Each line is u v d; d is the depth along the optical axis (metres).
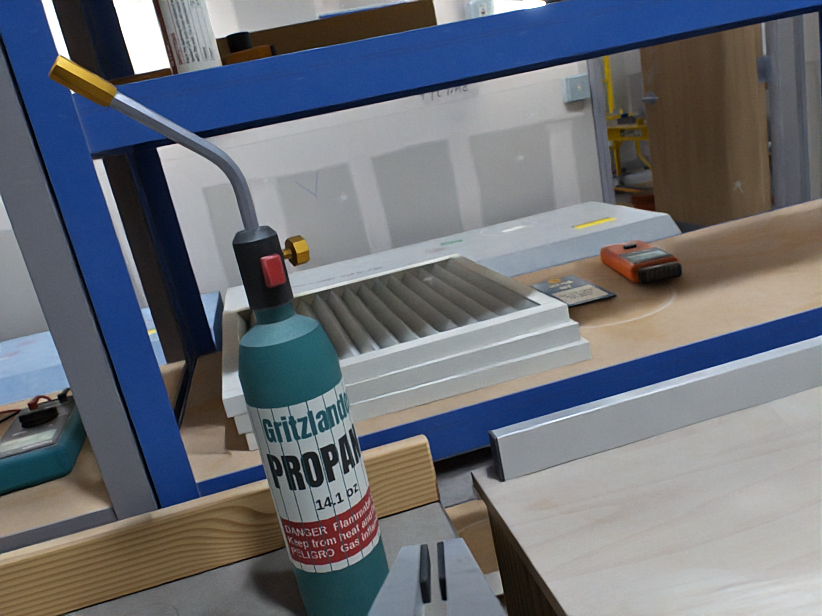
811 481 0.596
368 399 0.749
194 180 2.641
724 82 3.436
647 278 0.995
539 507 0.638
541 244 2.314
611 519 0.600
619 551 0.559
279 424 0.495
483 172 2.877
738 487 0.608
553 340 0.784
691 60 3.626
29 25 0.567
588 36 0.671
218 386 0.953
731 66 3.364
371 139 2.748
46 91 0.580
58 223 0.605
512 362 0.771
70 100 0.586
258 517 0.659
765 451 0.652
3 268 2.568
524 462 0.690
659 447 0.695
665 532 0.570
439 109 2.779
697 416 0.722
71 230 0.608
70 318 0.624
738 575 0.508
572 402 0.758
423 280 1.088
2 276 2.573
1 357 2.283
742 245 1.103
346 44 0.625
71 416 0.836
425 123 2.780
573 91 2.825
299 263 0.510
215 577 0.650
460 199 2.881
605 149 2.957
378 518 0.689
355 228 2.814
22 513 0.700
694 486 0.622
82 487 0.731
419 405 0.761
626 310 0.922
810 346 0.734
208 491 0.692
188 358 1.091
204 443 0.778
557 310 0.787
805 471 0.611
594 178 2.988
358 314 0.973
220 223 2.697
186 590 0.639
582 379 0.755
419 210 2.855
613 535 0.579
